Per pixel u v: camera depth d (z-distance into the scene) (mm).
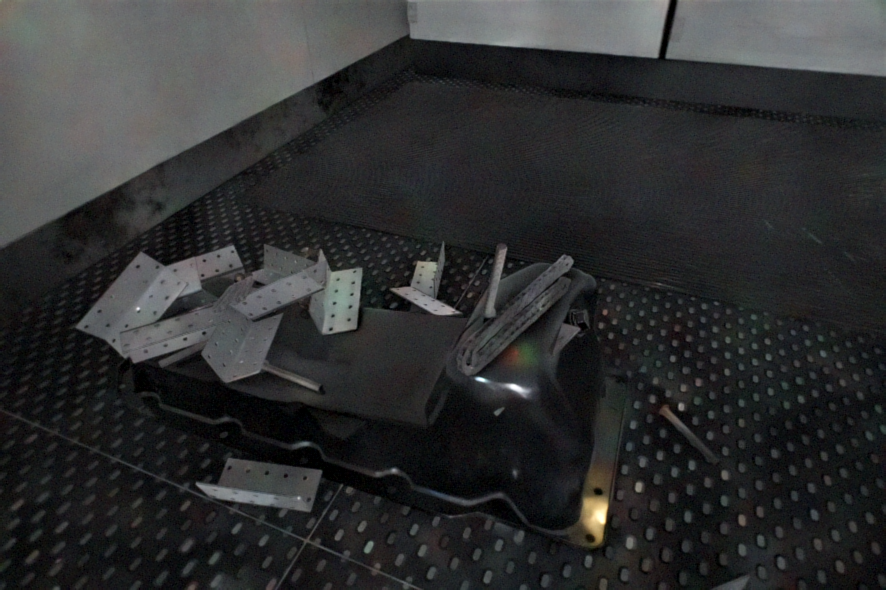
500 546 501
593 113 1353
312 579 481
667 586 470
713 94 1389
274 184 1079
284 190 1057
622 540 503
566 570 482
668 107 1392
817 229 909
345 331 619
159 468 574
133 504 542
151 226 967
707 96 1397
